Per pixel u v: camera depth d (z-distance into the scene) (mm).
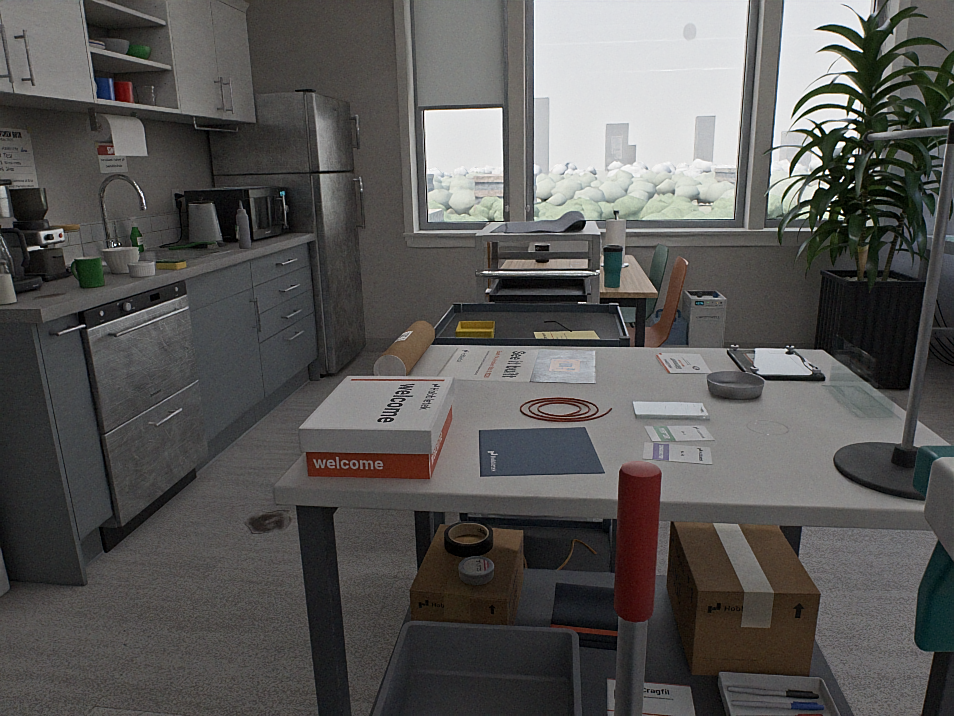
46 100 2379
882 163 3579
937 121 3466
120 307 2277
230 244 3460
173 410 2565
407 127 4392
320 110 3873
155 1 2956
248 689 1707
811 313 4404
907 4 3859
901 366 3768
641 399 1069
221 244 3352
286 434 3362
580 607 1361
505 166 4561
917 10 3875
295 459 3070
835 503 732
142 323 2339
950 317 4302
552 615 1338
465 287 4642
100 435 2221
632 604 497
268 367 3474
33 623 1969
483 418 1003
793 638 1140
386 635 1899
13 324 1924
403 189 4501
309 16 4298
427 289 4679
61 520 2086
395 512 2580
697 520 747
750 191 4297
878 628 1876
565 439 919
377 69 4334
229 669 1777
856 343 3754
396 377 988
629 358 1293
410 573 2190
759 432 929
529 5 4279
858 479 772
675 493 763
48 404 1988
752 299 4427
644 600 496
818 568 2163
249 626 1946
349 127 4389
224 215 3487
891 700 1622
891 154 3916
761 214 4323
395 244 4623
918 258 4233
